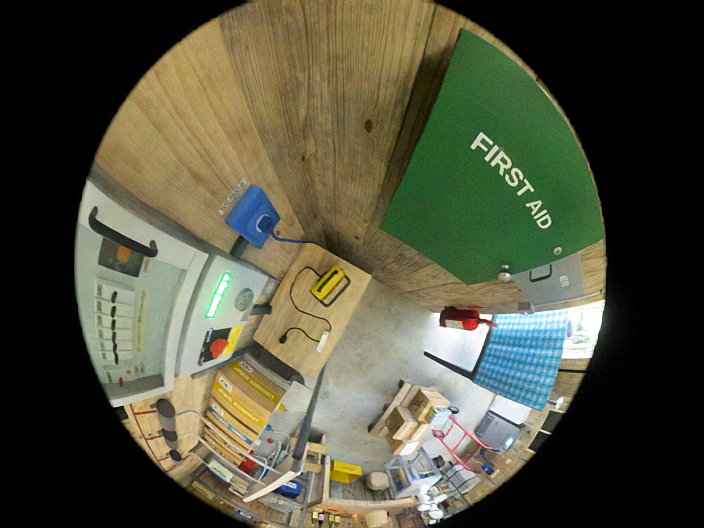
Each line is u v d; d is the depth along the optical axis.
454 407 1.119
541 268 0.159
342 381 1.338
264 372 0.612
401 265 0.927
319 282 0.624
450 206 0.214
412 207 0.278
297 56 0.130
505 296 0.458
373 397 1.282
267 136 0.283
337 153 0.419
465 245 0.263
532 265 0.140
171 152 0.094
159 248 0.099
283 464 0.211
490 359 0.554
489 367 0.520
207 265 0.233
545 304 0.222
